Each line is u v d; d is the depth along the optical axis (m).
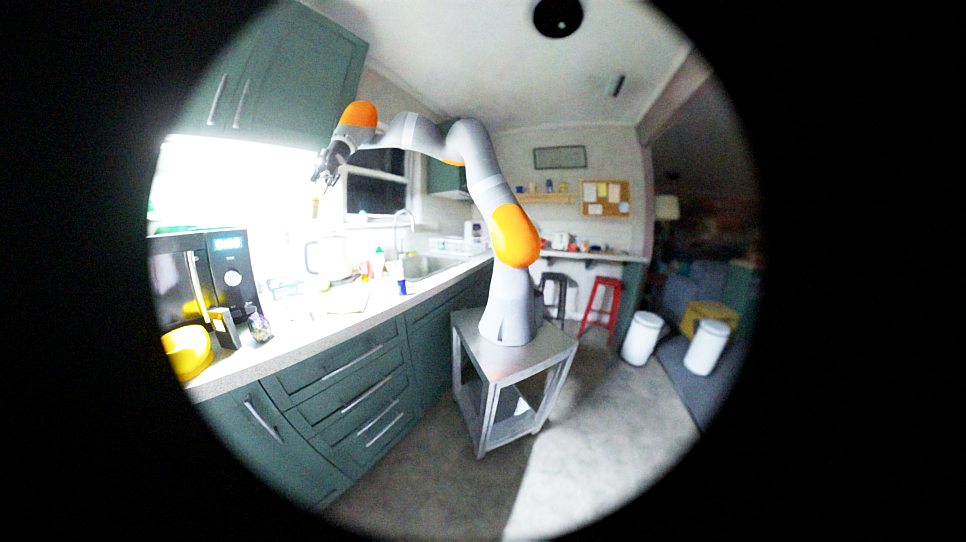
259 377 0.149
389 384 0.491
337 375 0.331
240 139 0.217
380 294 0.560
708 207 1.901
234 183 0.342
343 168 0.810
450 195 1.603
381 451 0.394
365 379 0.415
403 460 0.435
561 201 1.669
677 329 0.943
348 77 0.451
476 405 0.652
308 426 0.216
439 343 0.794
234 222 0.363
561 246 1.468
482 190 0.518
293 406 0.207
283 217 0.558
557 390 0.508
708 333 0.433
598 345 1.174
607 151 1.317
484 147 0.475
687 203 2.207
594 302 1.572
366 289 0.574
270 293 0.433
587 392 0.742
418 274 1.263
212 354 0.109
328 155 0.364
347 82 0.457
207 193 0.249
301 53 0.262
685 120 0.658
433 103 1.346
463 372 1.111
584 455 0.360
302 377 0.252
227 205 0.276
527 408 0.581
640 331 0.822
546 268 1.854
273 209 0.512
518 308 0.523
